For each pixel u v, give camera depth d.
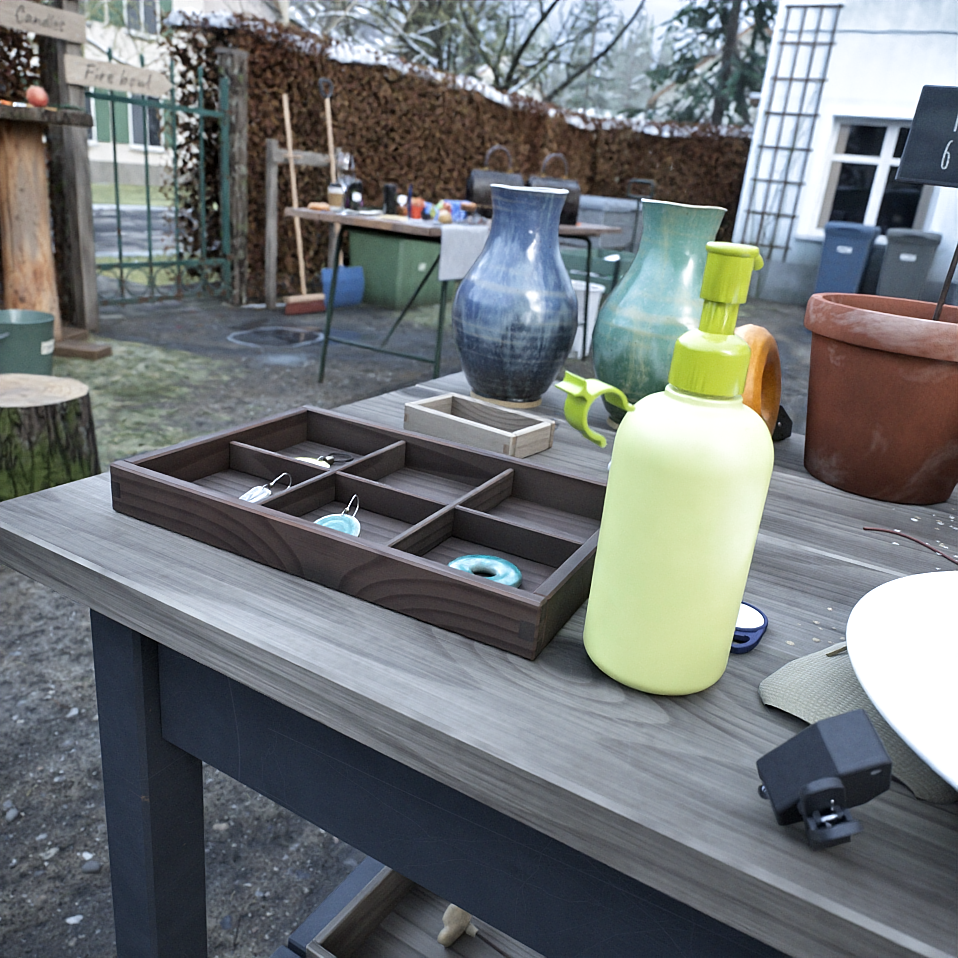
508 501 0.497
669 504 0.293
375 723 0.313
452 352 4.673
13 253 3.562
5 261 3.593
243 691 0.416
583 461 0.600
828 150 8.528
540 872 0.345
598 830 0.272
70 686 1.502
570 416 0.255
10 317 3.294
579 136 9.271
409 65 6.468
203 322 4.790
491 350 0.686
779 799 0.255
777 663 0.360
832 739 0.246
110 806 0.490
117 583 0.376
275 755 0.416
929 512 0.568
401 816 0.380
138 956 0.521
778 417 0.693
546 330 0.679
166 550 0.404
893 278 7.957
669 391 0.303
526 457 0.596
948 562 0.487
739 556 0.303
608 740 0.298
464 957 0.730
